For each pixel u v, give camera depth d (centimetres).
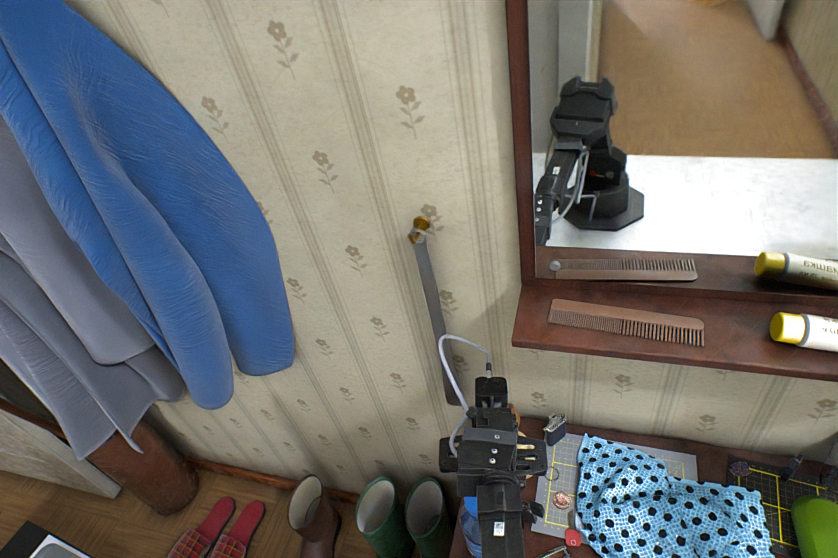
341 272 81.6
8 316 89.7
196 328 79.3
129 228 68.5
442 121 58.1
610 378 81.6
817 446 79.3
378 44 53.9
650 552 71.8
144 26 60.1
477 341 84.3
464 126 57.8
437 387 97.5
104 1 59.3
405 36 52.5
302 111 62.3
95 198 66.2
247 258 84.8
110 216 67.3
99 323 95.8
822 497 73.4
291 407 121.5
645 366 77.3
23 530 76.6
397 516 125.1
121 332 99.6
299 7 53.4
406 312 84.1
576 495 82.9
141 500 155.3
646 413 85.4
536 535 79.9
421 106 57.5
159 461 149.2
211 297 82.1
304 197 72.3
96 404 106.5
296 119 63.4
